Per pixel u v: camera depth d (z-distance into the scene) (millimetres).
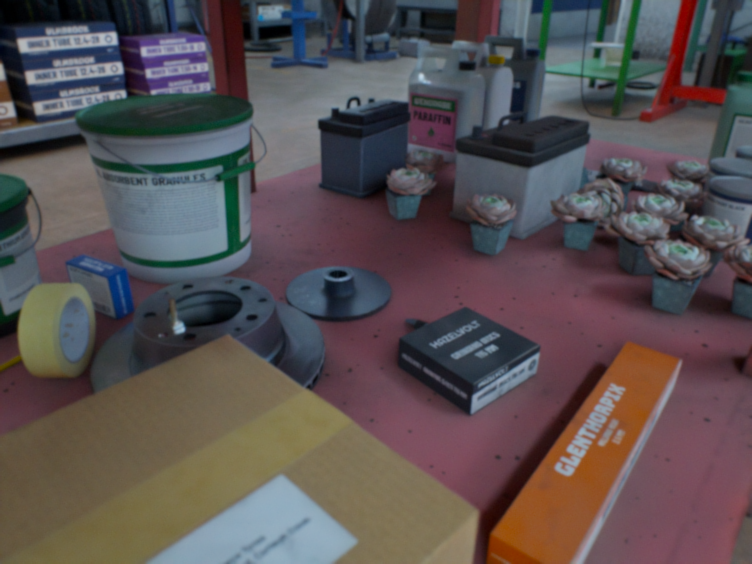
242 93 1242
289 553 299
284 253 1063
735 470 605
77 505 324
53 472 345
